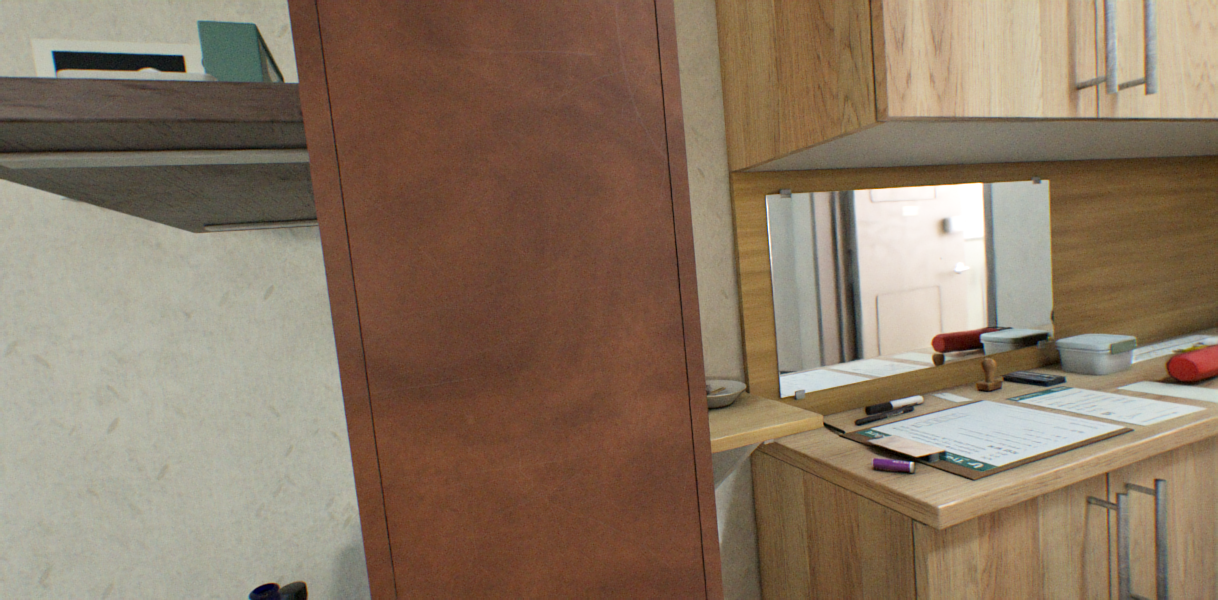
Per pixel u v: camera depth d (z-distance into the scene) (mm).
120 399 676
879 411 1013
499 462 209
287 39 721
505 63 203
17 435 644
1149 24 740
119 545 682
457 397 203
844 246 1024
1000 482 690
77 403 662
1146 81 750
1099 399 970
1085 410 920
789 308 987
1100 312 1303
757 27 835
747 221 953
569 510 220
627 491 228
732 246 970
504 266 207
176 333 693
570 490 220
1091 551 780
